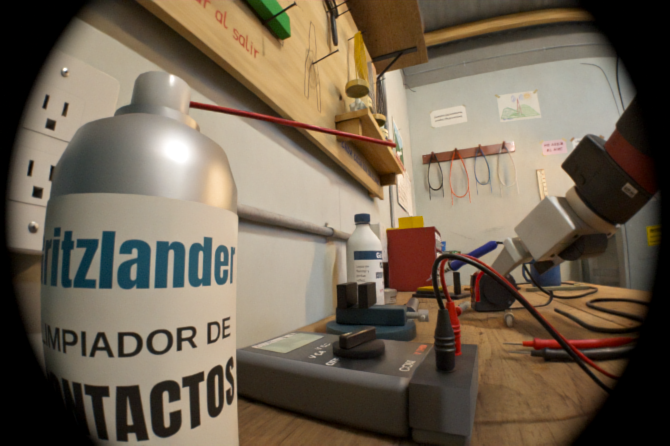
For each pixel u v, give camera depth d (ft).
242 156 1.152
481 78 6.716
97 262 0.175
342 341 0.550
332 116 1.876
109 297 0.175
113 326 0.172
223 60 0.948
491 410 0.478
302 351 0.593
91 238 0.177
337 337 0.706
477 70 6.772
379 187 2.994
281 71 1.303
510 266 1.179
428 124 7.095
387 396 0.426
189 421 0.190
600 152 0.914
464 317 1.396
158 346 0.184
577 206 1.000
